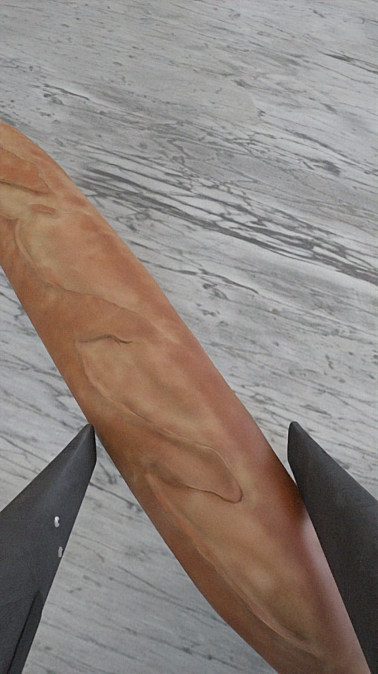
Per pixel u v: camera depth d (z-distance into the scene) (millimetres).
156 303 181
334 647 124
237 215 298
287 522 138
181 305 278
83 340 171
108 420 160
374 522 101
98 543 236
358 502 109
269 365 267
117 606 227
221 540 139
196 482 143
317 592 131
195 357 169
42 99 327
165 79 334
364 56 344
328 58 343
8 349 268
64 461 134
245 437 151
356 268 287
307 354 269
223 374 265
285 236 294
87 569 232
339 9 360
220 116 324
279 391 262
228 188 305
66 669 218
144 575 232
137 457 153
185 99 328
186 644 222
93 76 335
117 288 182
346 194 304
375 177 309
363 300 280
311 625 127
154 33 349
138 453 152
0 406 258
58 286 181
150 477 150
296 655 126
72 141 316
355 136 320
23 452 250
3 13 355
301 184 306
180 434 150
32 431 254
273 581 132
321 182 307
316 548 138
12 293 279
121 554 235
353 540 100
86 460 150
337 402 260
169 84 333
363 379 265
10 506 109
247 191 304
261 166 311
